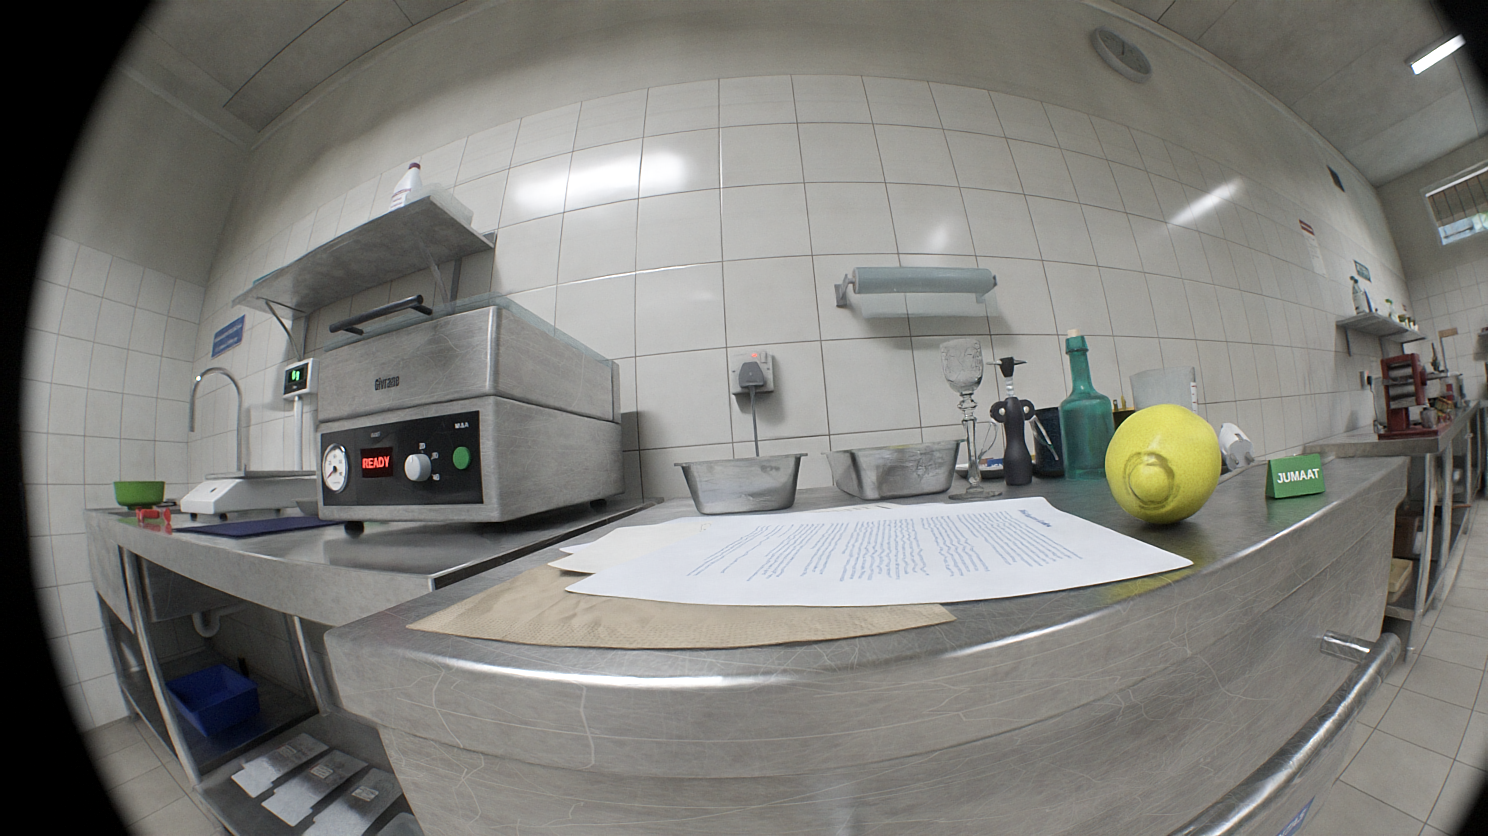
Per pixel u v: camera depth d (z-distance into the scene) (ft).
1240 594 0.388
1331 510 0.411
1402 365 1.849
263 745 1.380
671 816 0.379
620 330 2.861
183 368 2.313
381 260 2.425
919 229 3.006
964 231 3.025
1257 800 0.227
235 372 2.593
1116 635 0.375
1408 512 2.117
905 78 3.110
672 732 0.350
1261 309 3.217
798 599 0.557
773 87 3.040
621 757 0.345
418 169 2.420
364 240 2.092
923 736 0.361
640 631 0.469
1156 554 0.487
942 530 0.910
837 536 0.960
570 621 0.495
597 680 0.353
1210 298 3.155
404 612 0.462
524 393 1.463
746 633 0.460
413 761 0.360
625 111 2.971
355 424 1.215
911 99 3.094
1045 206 3.086
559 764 0.341
